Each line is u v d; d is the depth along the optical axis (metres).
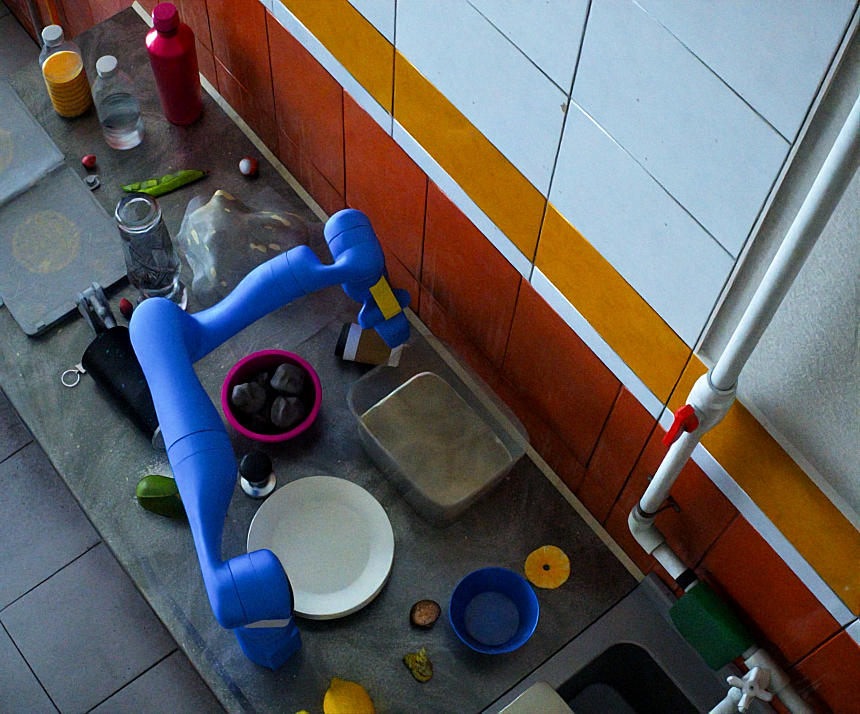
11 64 3.528
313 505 1.974
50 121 2.336
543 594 1.961
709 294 1.336
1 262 2.168
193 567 1.958
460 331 2.032
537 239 1.610
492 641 1.917
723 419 1.468
